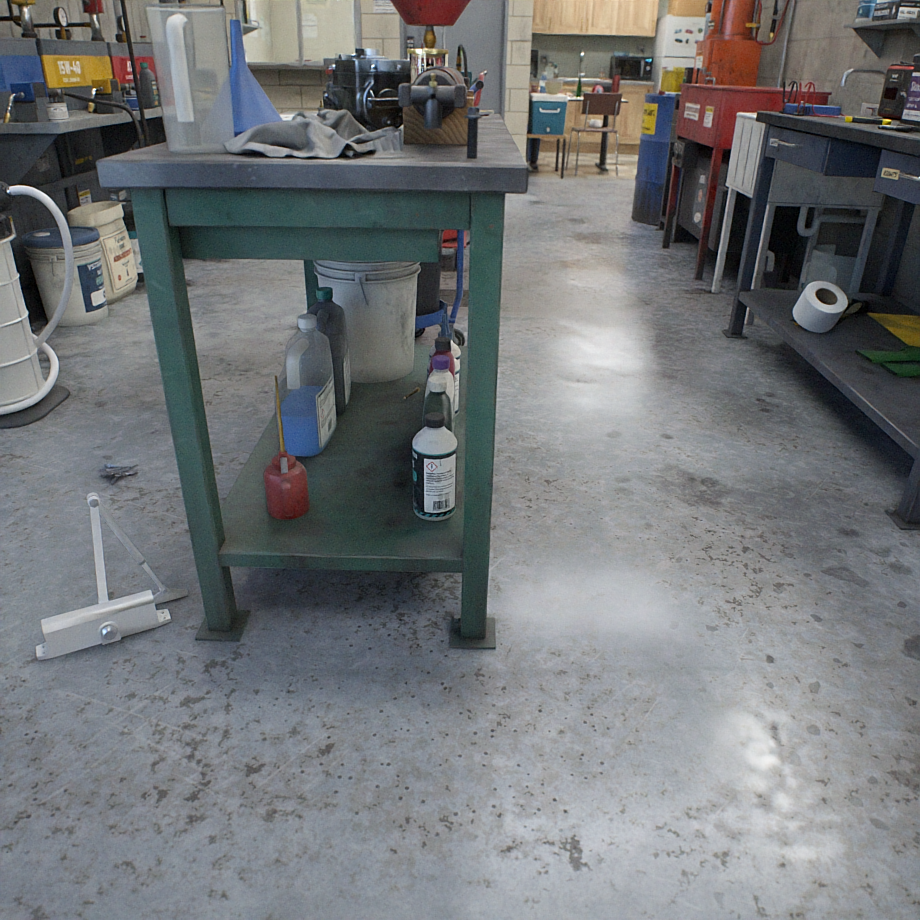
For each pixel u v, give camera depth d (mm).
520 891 1027
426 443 1429
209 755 1223
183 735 1258
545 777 1199
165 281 1149
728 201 3597
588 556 1746
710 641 1491
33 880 1019
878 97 3283
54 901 994
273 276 3949
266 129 1089
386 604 1579
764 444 2280
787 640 1495
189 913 988
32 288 3321
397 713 1314
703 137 3891
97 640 1446
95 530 1423
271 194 1093
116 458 2130
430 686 1373
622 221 5533
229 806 1139
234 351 2926
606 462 2159
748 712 1325
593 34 9339
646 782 1192
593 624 1533
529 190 6814
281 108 7266
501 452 2204
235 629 1491
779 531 1851
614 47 9691
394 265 1991
